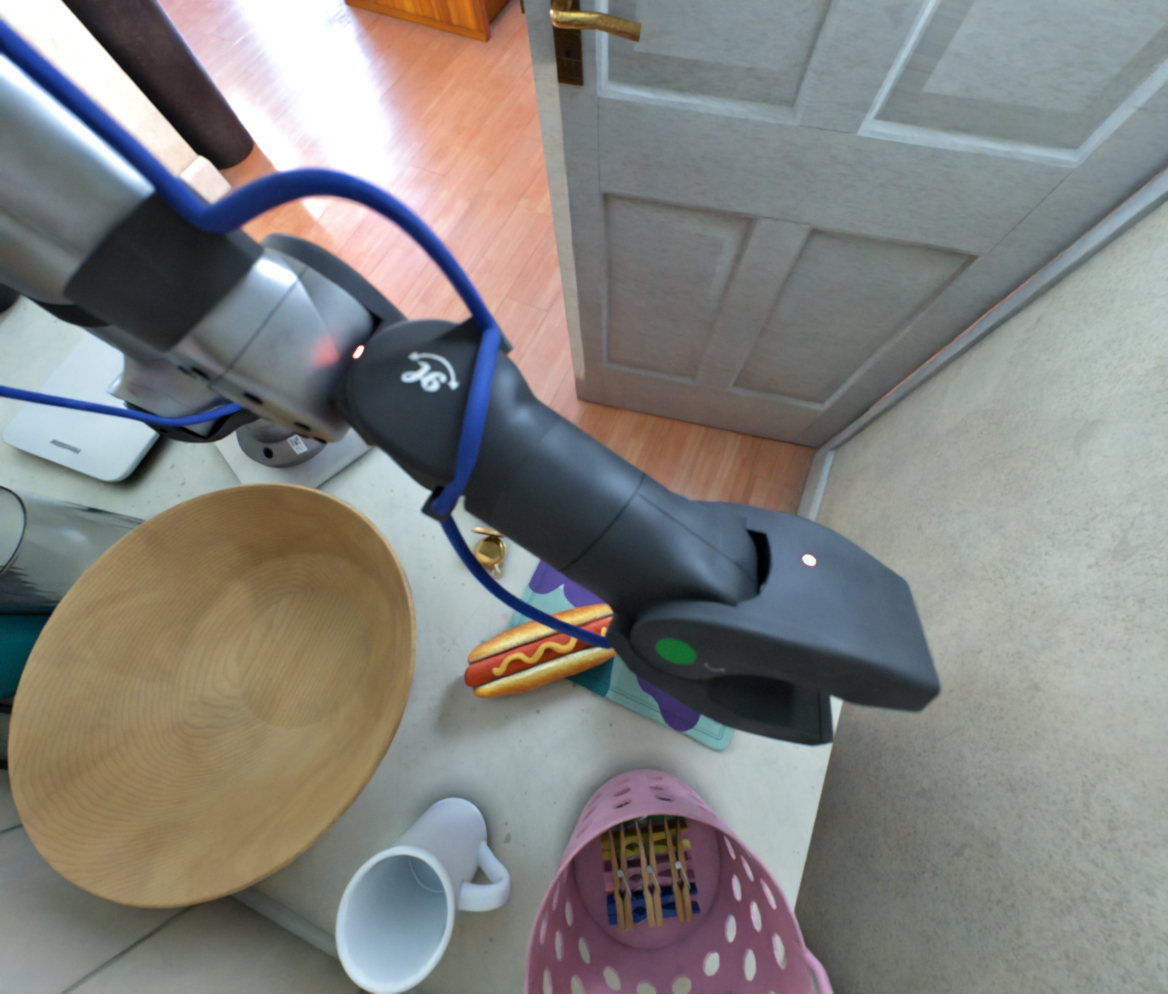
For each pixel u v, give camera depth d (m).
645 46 0.553
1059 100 0.512
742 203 0.713
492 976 0.317
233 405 0.346
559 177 0.744
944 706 0.551
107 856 0.271
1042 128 0.543
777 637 0.144
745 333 1.000
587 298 1.011
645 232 0.811
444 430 0.152
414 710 0.373
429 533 0.423
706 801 0.351
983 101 0.528
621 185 0.732
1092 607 0.428
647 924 0.324
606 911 0.326
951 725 0.530
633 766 0.359
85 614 0.317
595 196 0.762
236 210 0.119
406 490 0.437
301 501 0.345
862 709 0.704
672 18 0.522
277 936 0.313
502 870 0.285
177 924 0.293
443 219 1.773
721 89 0.583
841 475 1.177
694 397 1.311
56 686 0.303
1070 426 0.536
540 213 1.782
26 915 0.262
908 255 0.740
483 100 2.008
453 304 1.636
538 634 0.347
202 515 0.342
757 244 0.778
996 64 0.495
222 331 0.139
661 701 0.372
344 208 1.794
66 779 0.288
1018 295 0.719
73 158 0.107
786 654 0.146
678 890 0.312
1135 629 0.386
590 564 0.168
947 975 0.422
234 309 0.140
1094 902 0.340
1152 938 0.304
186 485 0.439
